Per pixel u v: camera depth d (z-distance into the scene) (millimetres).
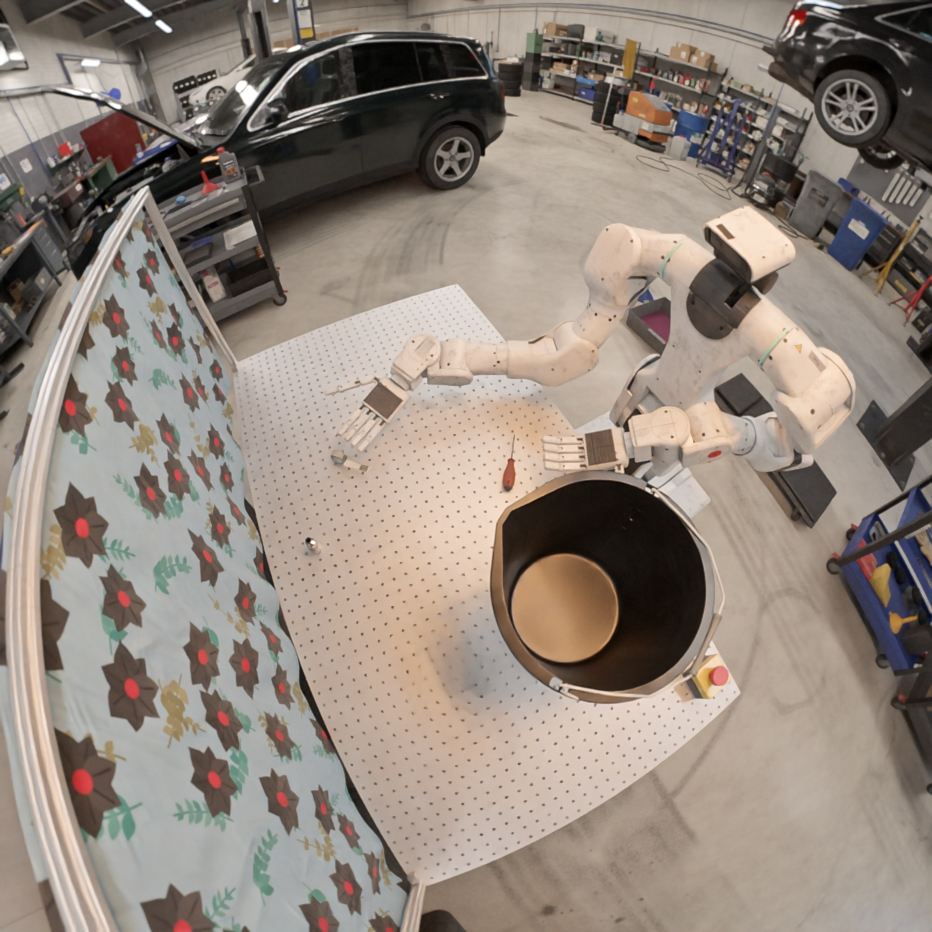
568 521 656
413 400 955
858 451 1844
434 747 585
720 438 610
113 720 187
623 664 537
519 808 526
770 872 745
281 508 812
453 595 729
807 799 900
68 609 194
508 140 4355
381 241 2681
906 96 788
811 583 1430
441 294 1170
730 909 686
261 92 1640
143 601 303
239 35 8308
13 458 727
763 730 1115
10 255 1876
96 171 3825
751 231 407
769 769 1018
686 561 528
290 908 204
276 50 6656
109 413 351
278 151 1998
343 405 946
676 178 4086
